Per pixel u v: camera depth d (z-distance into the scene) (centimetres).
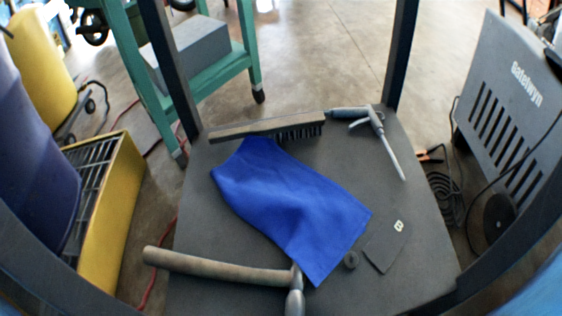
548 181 11.8
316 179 45.0
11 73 29.7
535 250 42.6
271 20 155.8
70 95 98.2
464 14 160.4
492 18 41.4
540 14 160.8
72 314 13.4
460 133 69.1
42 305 37.0
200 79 75.6
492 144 50.7
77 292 14.9
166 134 70.4
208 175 48.7
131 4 146.4
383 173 44.0
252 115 95.6
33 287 9.6
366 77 103.6
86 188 61.2
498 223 46.0
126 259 63.1
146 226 69.9
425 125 82.1
